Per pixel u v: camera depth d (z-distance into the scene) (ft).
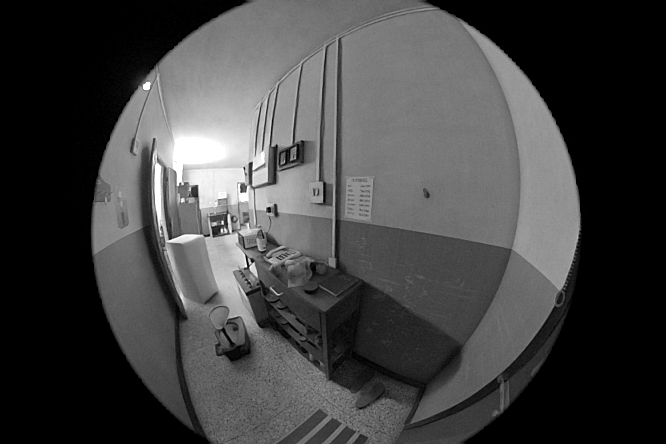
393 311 2.148
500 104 0.542
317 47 1.866
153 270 2.118
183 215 6.299
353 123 2.004
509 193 0.852
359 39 1.275
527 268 0.543
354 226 2.391
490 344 0.691
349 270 2.625
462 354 1.189
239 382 1.787
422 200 1.635
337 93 2.004
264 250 3.716
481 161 1.022
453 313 1.477
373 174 2.005
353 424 1.193
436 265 1.629
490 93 0.566
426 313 1.766
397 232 1.938
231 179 15.305
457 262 1.432
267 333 3.663
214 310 2.768
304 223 3.232
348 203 2.378
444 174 1.380
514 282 0.712
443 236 1.527
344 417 1.378
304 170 2.946
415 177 1.632
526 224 0.640
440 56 0.721
